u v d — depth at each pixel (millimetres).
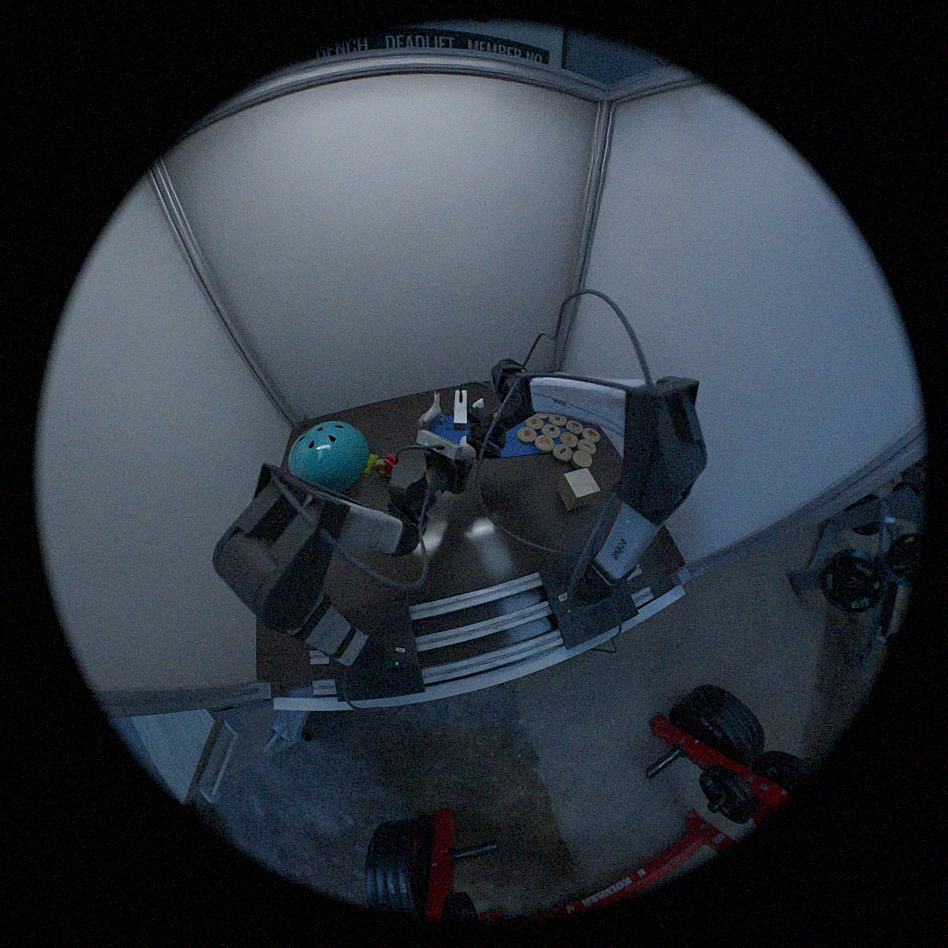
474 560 563
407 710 860
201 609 293
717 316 321
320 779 580
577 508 642
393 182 364
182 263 258
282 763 584
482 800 600
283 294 488
